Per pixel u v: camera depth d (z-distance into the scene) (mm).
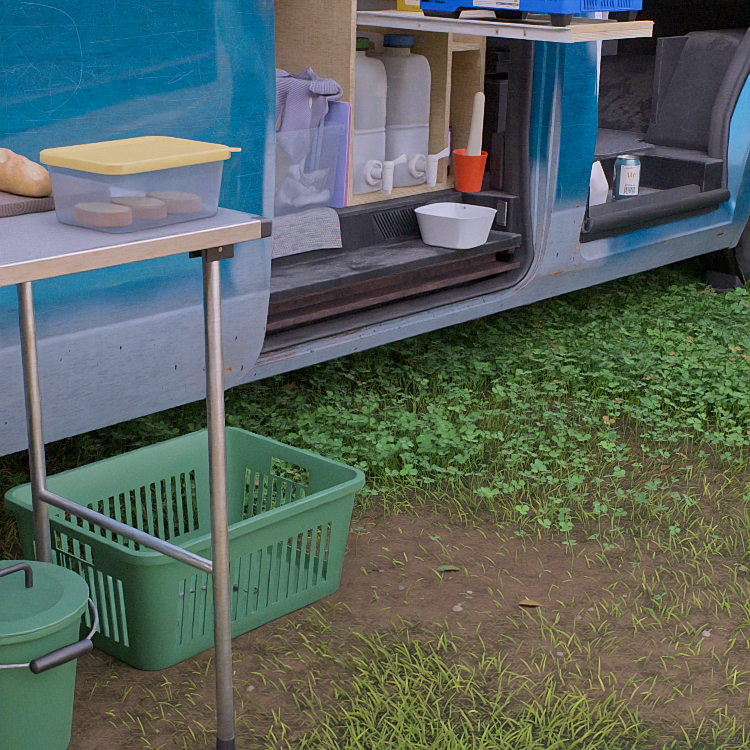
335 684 2126
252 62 2472
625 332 3792
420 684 2162
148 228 1676
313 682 2165
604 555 2616
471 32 2910
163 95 2352
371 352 3576
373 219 3181
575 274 3563
